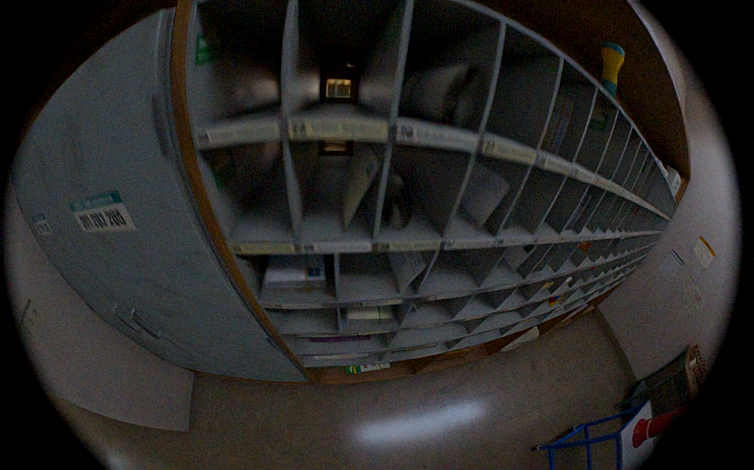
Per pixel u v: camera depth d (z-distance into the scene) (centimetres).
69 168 8.3
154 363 61.7
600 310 149.6
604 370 97.5
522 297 59.6
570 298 80.9
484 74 16.4
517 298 59.3
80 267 19.5
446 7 11.1
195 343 46.7
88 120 6.8
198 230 21.7
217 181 21.3
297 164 23.9
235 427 73.3
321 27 20.3
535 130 20.9
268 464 57.7
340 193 38.2
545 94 17.3
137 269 23.5
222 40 12.9
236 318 36.2
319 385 108.8
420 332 67.8
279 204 33.5
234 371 72.2
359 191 26.2
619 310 123.0
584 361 113.2
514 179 26.5
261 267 38.2
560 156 25.3
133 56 5.7
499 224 30.6
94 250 18.4
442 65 24.0
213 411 77.3
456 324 70.9
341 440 81.2
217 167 20.9
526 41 12.9
